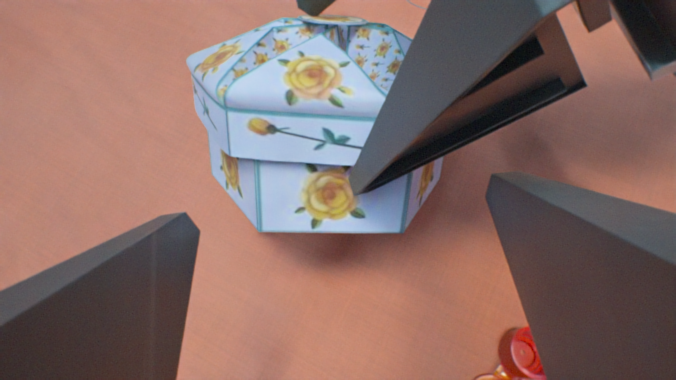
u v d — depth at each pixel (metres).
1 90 0.325
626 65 0.274
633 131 0.257
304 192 0.149
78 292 0.065
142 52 0.323
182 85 0.308
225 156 0.171
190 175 0.280
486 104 0.105
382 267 0.244
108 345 0.070
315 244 0.254
